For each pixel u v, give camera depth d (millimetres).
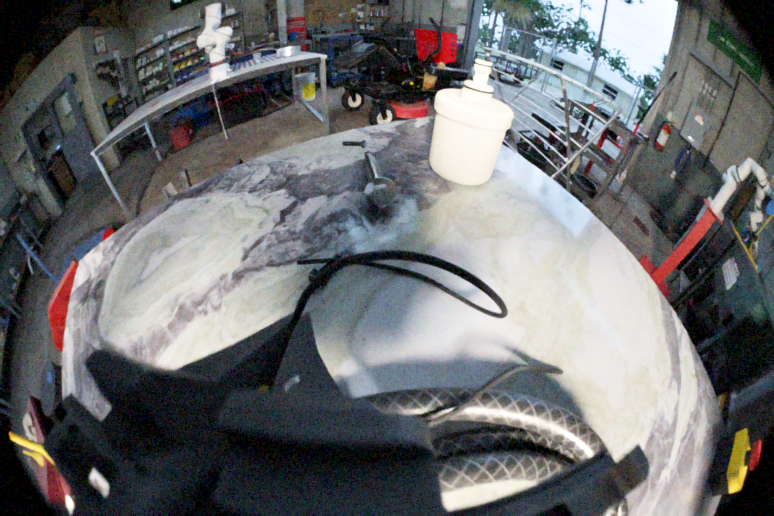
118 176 1869
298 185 232
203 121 2411
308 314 98
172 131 1885
